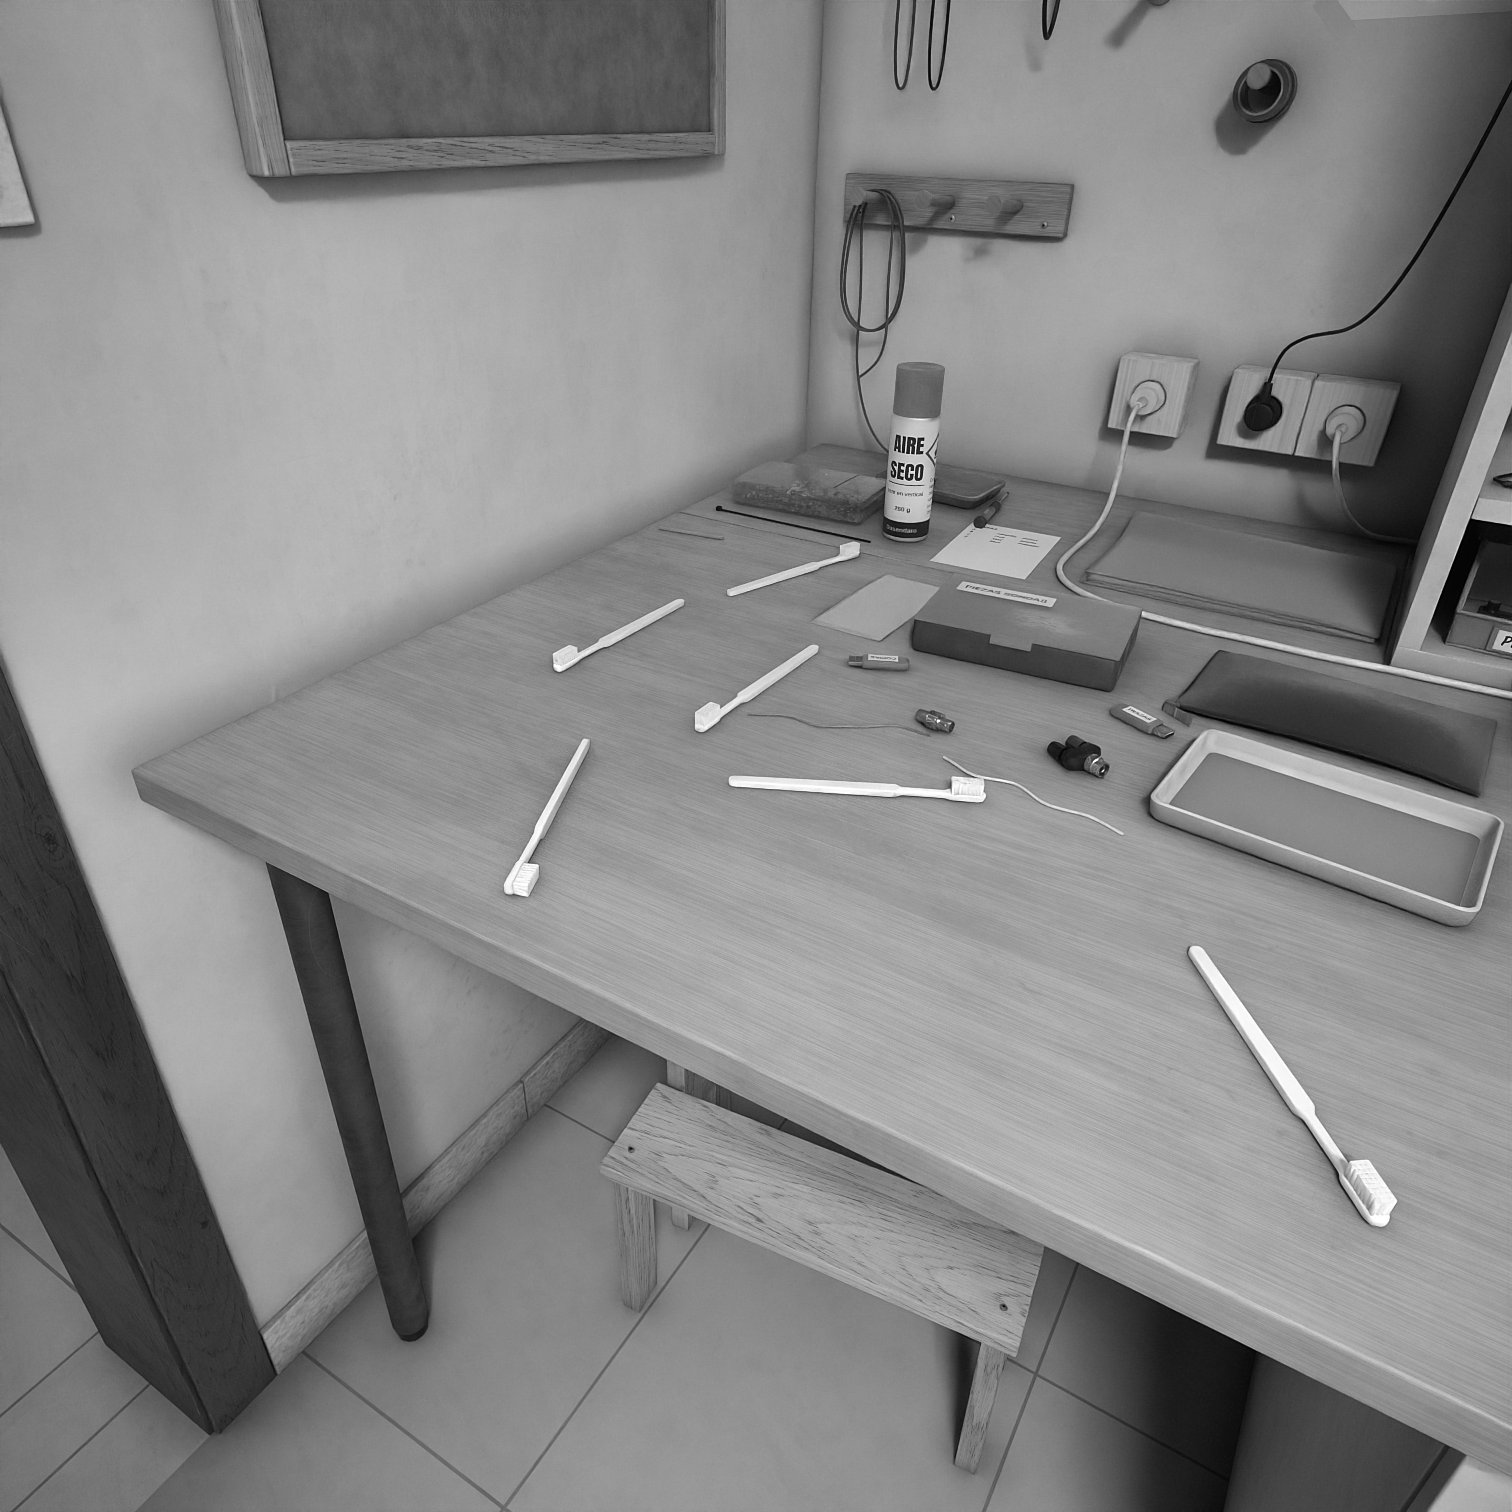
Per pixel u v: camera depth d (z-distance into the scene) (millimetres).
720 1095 1297
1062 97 1223
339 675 915
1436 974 620
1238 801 765
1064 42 1199
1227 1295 452
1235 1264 462
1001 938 640
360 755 805
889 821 743
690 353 1278
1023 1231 501
